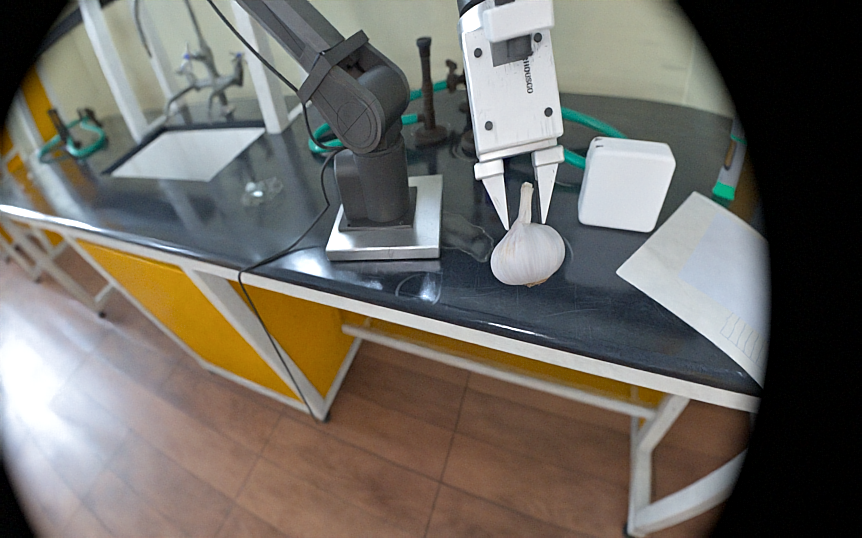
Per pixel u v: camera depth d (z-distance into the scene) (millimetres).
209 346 1094
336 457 1123
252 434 1227
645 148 337
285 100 905
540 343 334
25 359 1734
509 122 250
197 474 1163
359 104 343
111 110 1757
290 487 1087
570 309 338
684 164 451
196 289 704
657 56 725
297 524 1012
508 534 896
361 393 1253
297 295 508
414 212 452
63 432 1368
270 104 727
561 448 1008
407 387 1235
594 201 384
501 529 908
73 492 1178
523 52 196
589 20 751
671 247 361
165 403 1379
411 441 1113
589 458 971
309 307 993
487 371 986
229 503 1083
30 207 871
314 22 343
